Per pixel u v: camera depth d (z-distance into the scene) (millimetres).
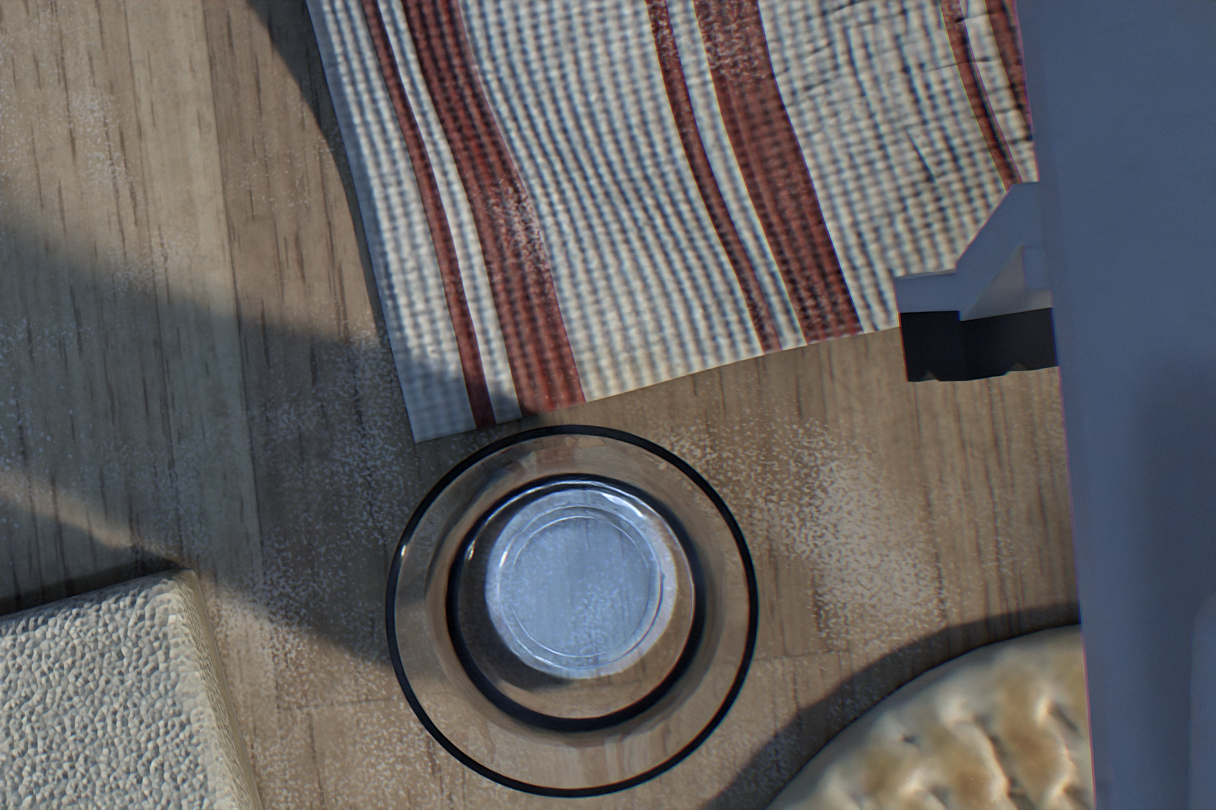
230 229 550
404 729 538
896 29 502
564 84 514
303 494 544
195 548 548
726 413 529
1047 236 329
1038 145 329
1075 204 322
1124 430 318
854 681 521
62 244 556
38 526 554
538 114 520
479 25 518
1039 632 509
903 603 520
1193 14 297
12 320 557
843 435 524
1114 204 315
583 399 533
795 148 503
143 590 520
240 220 549
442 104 530
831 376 525
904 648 520
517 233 535
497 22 516
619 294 529
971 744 505
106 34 557
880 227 501
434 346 539
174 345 551
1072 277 324
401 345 540
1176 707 313
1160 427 312
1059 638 506
